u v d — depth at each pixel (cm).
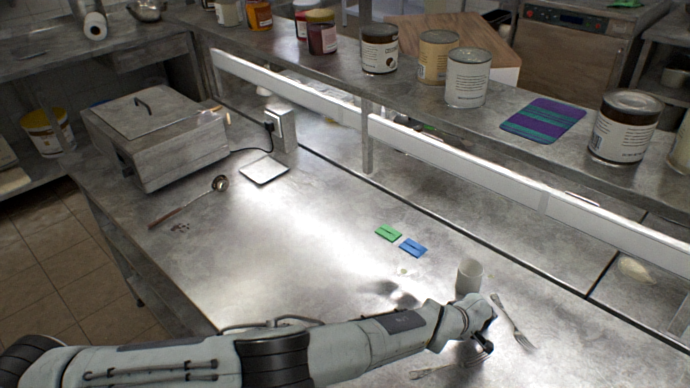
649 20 291.7
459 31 283.9
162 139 155.0
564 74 315.7
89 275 253.5
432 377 101.6
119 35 301.3
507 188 122.9
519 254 130.6
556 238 135.2
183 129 160.0
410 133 139.8
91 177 169.5
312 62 137.5
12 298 242.2
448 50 115.2
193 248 137.3
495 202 149.5
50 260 264.0
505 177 121.7
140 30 308.2
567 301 116.8
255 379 57.7
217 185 161.2
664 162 89.6
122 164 162.4
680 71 314.8
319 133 189.4
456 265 128.0
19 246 274.5
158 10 313.6
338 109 158.9
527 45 324.9
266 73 181.4
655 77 309.6
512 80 250.6
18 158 312.8
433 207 148.6
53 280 251.5
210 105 213.8
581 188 153.8
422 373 102.1
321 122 196.9
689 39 264.7
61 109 312.7
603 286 120.3
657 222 139.2
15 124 330.8
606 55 291.4
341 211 148.7
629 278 122.1
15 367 65.8
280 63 142.8
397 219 144.5
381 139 150.2
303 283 124.8
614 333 108.9
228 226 144.7
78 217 294.5
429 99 115.1
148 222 147.7
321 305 118.6
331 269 128.5
